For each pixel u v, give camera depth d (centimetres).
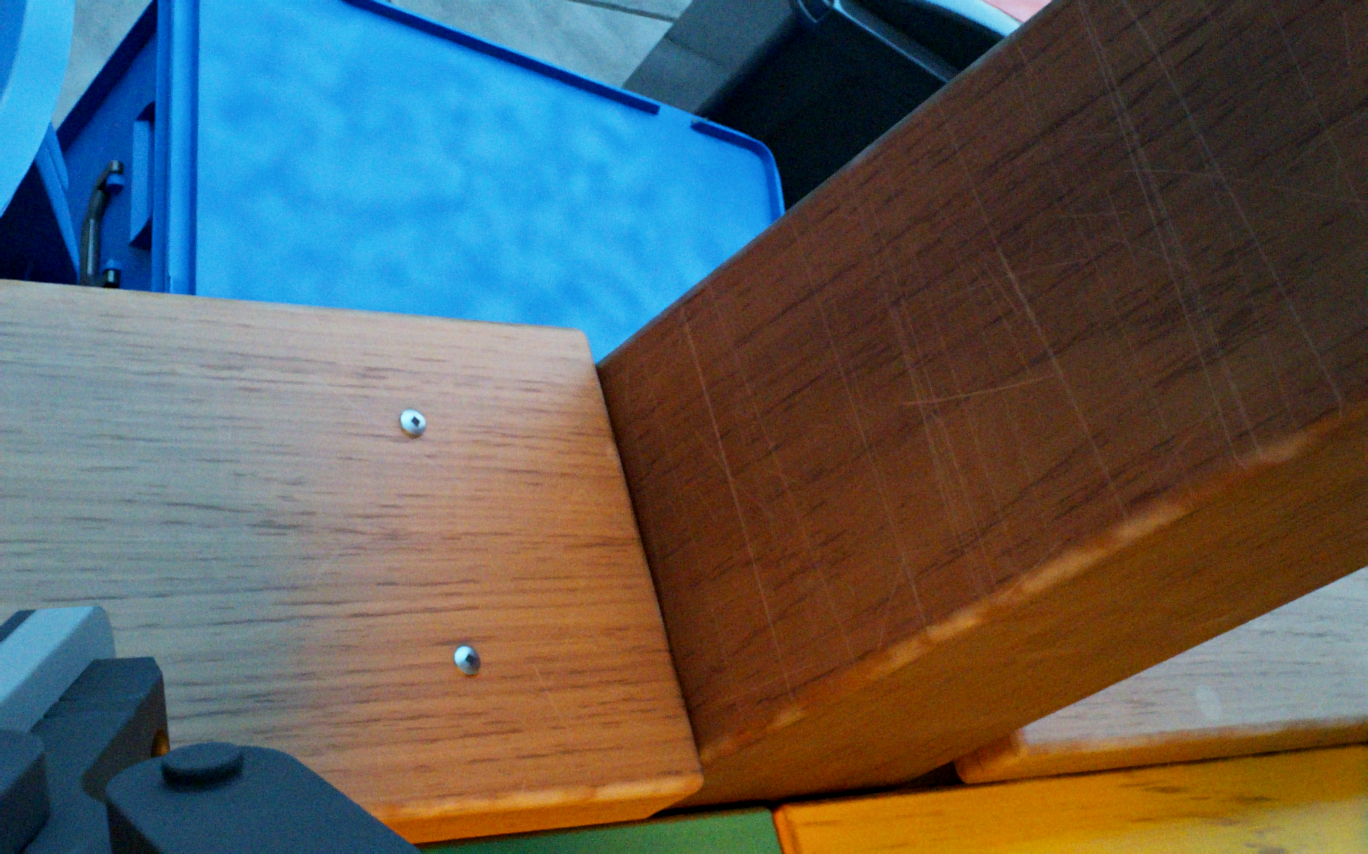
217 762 12.7
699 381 63.8
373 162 161.3
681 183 182.5
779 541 60.7
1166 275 50.4
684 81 210.3
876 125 202.3
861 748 66.8
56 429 54.2
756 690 61.2
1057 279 53.1
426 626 58.6
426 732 57.0
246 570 55.8
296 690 55.1
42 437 53.9
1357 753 92.5
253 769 13.0
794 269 60.7
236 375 58.5
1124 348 51.3
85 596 52.6
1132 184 51.3
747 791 68.6
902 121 57.7
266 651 55.1
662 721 62.3
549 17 232.1
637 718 61.7
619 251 173.8
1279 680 82.5
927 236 56.6
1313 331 47.2
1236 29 49.2
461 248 162.9
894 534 57.1
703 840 67.7
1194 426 49.6
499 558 61.3
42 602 51.8
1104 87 52.1
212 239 148.4
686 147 185.2
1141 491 50.8
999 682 62.7
